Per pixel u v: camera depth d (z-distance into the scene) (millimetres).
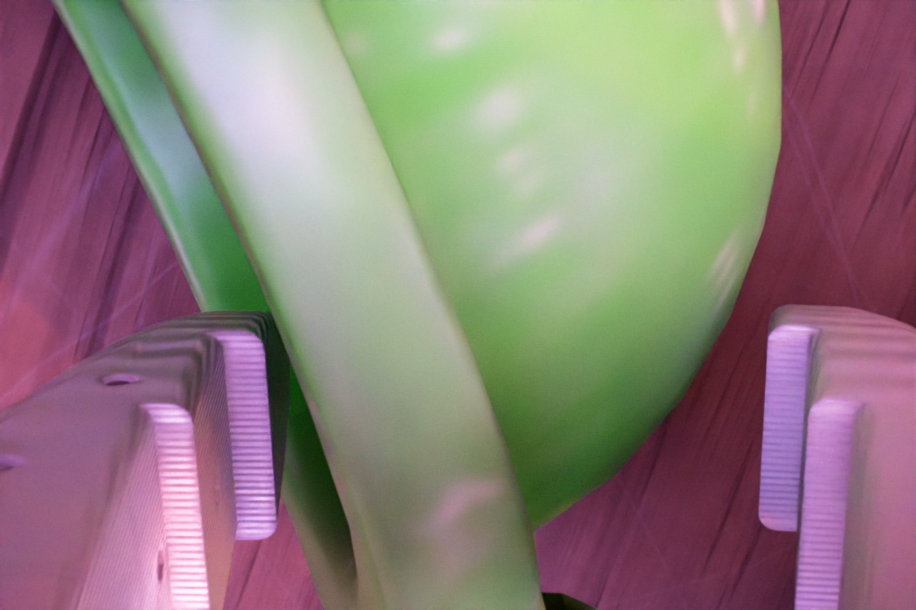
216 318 105
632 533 149
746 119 92
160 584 94
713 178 90
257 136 74
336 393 78
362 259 76
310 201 75
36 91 135
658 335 91
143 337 101
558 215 84
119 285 140
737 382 145
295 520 120
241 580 149
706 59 89
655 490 148
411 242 76
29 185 137
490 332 84
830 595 97
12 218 138
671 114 87
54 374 142
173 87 76
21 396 143
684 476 148
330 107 74
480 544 85
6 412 93
